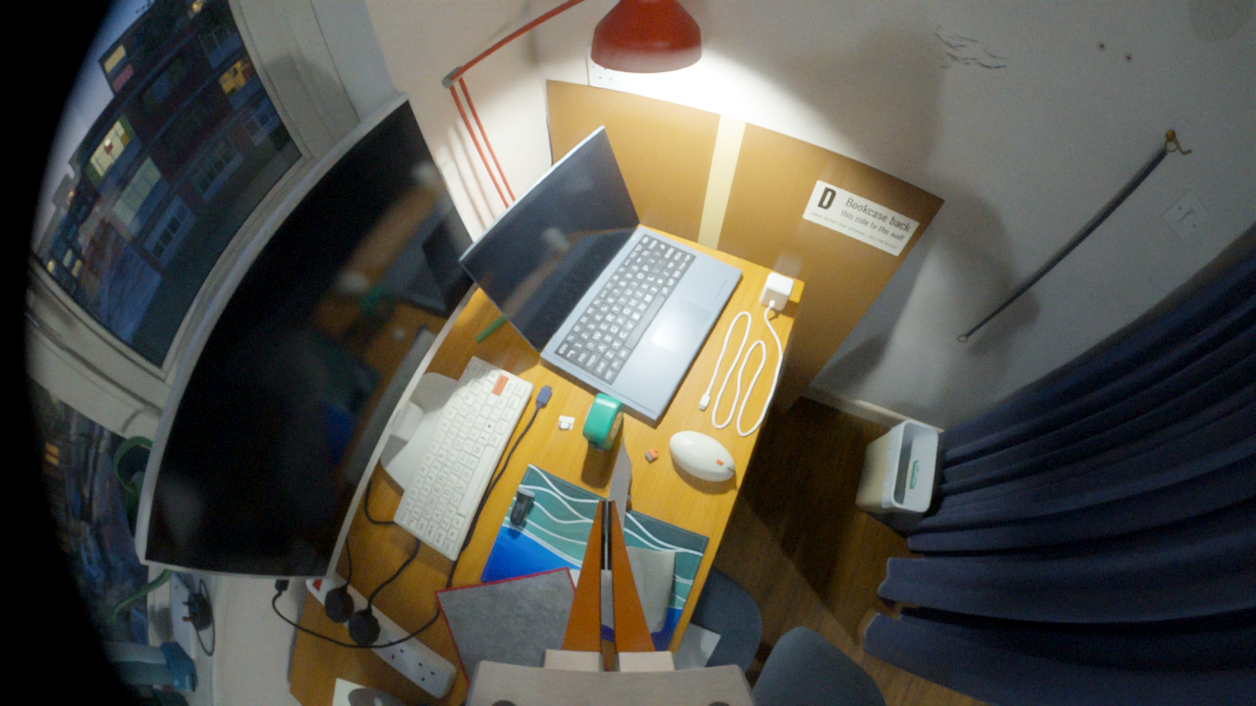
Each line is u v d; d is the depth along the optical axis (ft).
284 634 0.846
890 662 2.778
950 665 2.040
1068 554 1.864
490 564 1.443
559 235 1.796
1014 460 2.968
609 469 1.756
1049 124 1.284
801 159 2.067
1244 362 0.817
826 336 3.210
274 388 0.695
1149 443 1.482
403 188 1.032
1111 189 1.329
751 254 2.776
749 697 0.213
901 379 3.685
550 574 1.471
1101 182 1.339
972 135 1.548
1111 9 0.672
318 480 0.913
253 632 0.620
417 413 1.611
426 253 1.274
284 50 0.712
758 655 3.238
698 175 2.376
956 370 3.223
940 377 3.409
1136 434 1.697
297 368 0.784
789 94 1.766
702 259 2.314
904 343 3.188
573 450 1.771
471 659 1.197
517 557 1.485
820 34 1.433
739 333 2.174
